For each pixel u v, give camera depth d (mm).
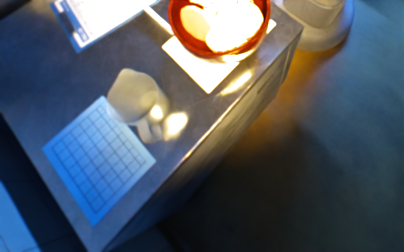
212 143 878
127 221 636
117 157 696
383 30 1884
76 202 651
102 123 735
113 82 792
